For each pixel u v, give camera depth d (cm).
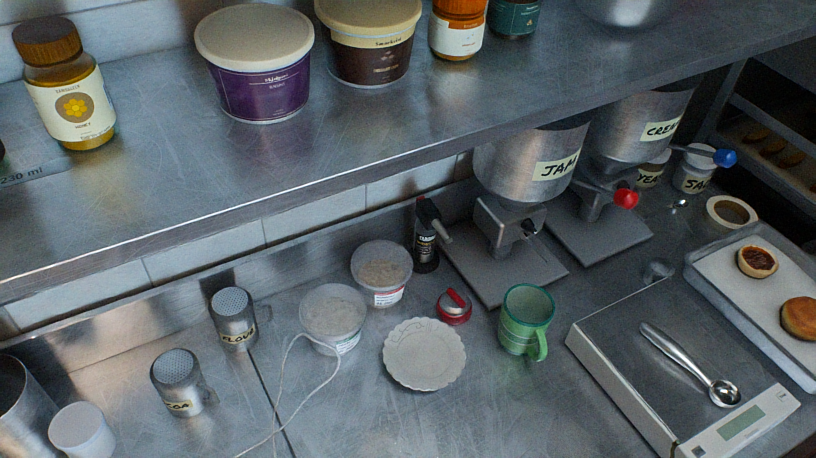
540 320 108.6
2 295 50.4
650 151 107.4
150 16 71.7
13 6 64.0
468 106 70.0
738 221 135.7
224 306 99.4
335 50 68.5
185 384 90.4
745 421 94.7
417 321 109.9
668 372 99.7
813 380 102.7
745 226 127.5
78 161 60.0
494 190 100.7
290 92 63.8
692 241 130.6
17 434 83.1
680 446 91.4
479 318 113.7
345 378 103.6
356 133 65.4
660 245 129.3
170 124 64.8
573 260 125.0
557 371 106.7
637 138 104.8
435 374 103.5
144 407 98.1
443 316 111.7
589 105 74.3
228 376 102.7
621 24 85.1
